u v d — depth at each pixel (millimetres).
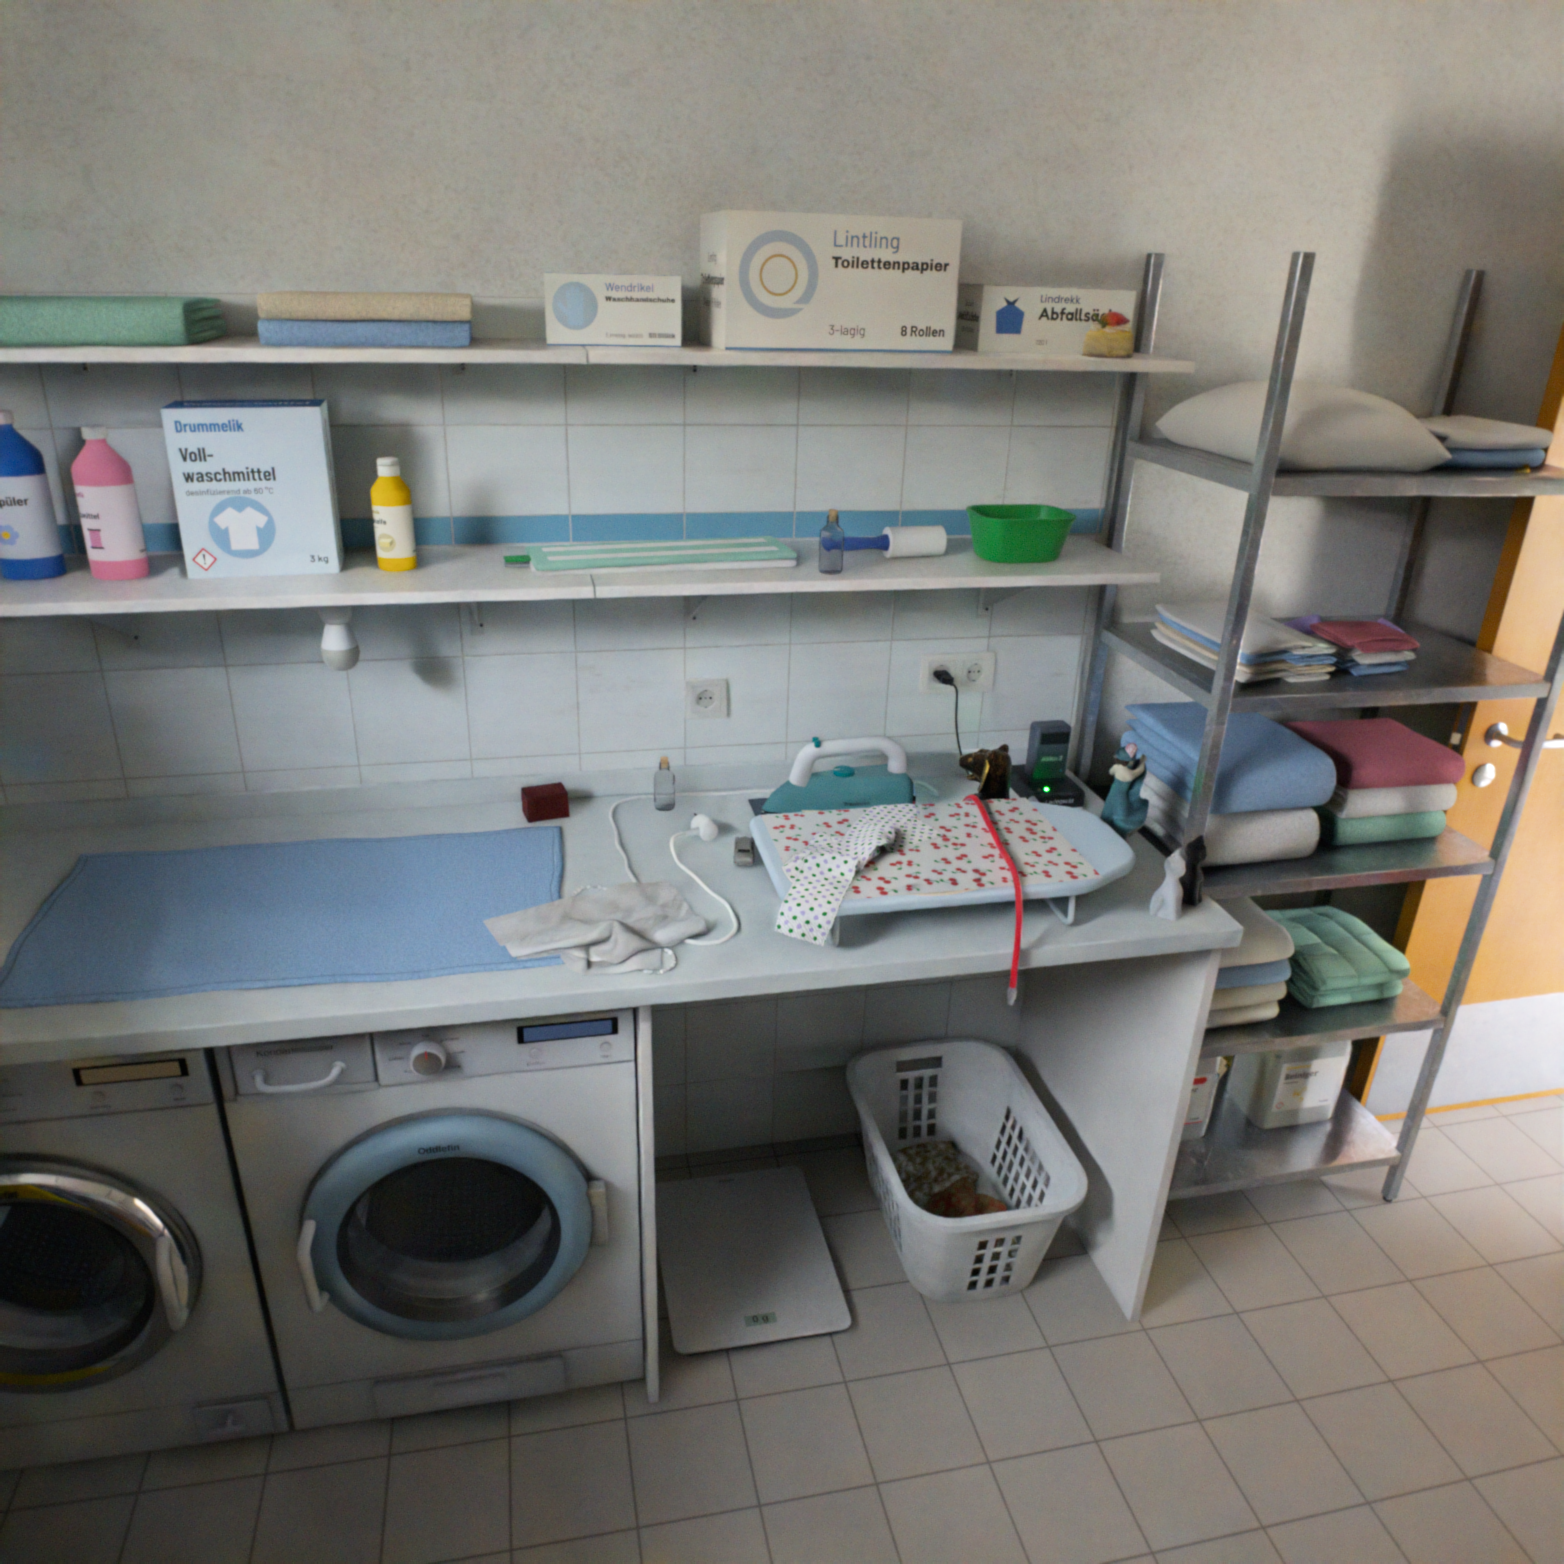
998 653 2271
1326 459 1812
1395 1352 2159
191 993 1574
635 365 1917
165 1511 1816
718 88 1784
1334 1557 1799
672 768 2210
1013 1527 1838
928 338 1757
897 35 1805
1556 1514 1864
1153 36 1882
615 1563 1770
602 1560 1773
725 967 1675
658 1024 2457
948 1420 2014
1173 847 2153
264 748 2045
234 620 1947
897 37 1806
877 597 2172
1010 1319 2217
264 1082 1650
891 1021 2584
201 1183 1701
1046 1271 2328
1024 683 2310
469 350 1581
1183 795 2114
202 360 1517
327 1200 1706
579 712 2141
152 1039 1503
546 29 1706
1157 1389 2079
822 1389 2066
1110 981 2218
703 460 2003
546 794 2083
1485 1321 2228
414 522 1945
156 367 1771
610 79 1749
